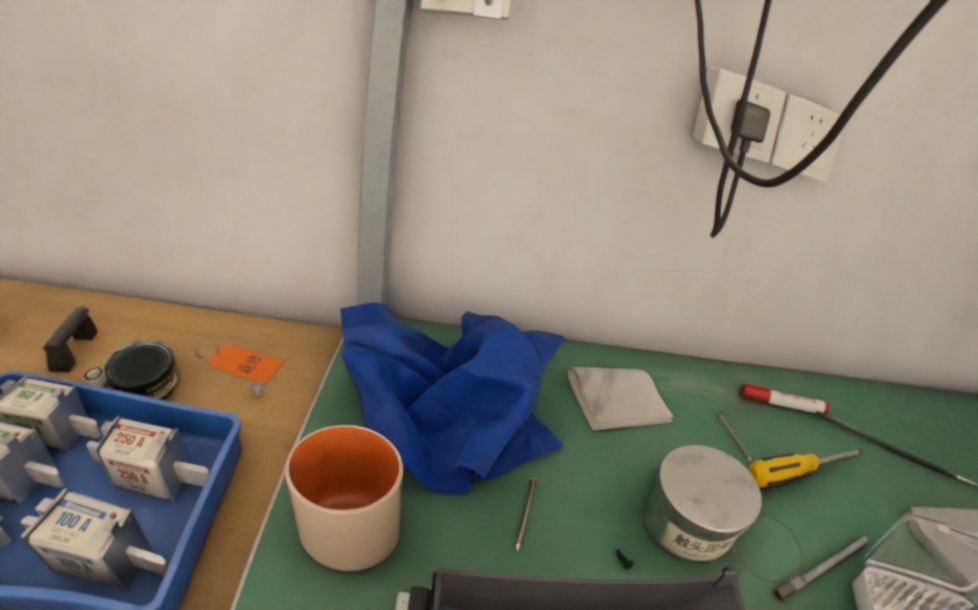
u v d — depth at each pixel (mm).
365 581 338
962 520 418
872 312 623
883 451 531
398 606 314
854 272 591
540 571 367
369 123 478
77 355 498
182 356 538
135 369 462
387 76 453
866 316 627
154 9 436
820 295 612
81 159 527
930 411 627
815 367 677
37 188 546
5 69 465
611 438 507
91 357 501
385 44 436
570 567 373
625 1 442
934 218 538
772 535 412
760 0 425
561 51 476
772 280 604
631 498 442
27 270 616
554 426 512
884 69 166
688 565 381
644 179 546
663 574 373
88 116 497
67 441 380
